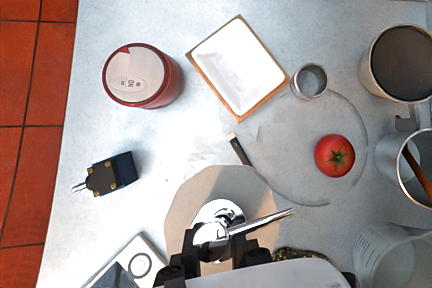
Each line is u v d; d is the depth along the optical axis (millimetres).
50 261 591
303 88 667
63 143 617
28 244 1357
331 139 616
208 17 670
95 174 533
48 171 1395
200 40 663
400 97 580
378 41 590
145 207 613
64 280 589
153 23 660
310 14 689
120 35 651
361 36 692
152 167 623
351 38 690
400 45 605
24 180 1384
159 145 629
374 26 698
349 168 615
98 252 598
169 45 656
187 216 283
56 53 1460
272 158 643
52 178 1393
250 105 604
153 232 609
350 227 638
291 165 644
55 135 1415
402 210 651
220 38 624
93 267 595
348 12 697
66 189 607
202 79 653
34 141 1406
